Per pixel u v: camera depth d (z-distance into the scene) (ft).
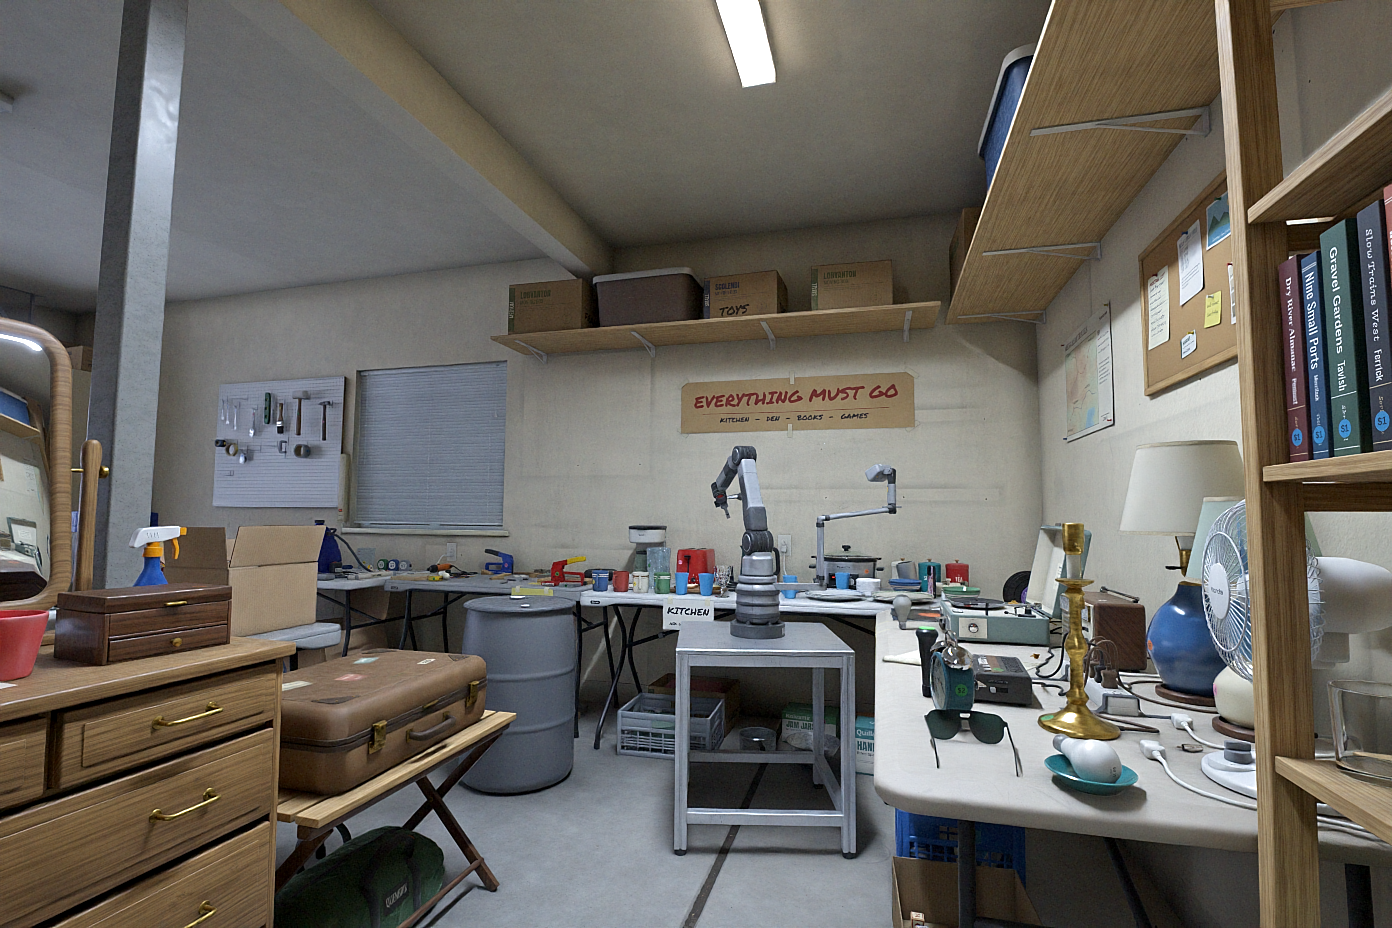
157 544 4.396
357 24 6.697
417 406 14.628
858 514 7.952
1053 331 9.974
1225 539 3.354
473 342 14.146
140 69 4.772
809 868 6.746
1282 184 2.318
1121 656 5.102
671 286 11.663
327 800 4.502
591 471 13.155
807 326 11.485
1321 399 2.258
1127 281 6.998
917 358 11.541
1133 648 5.082
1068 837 7.406
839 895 6.259
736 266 12.594
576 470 13.249
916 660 5.356
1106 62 4.719
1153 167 6.130
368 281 15.065
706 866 6.773
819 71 7.906
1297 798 2.378
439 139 7.990
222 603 4.105
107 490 4.557
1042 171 6.244
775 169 10.183
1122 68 4.778
